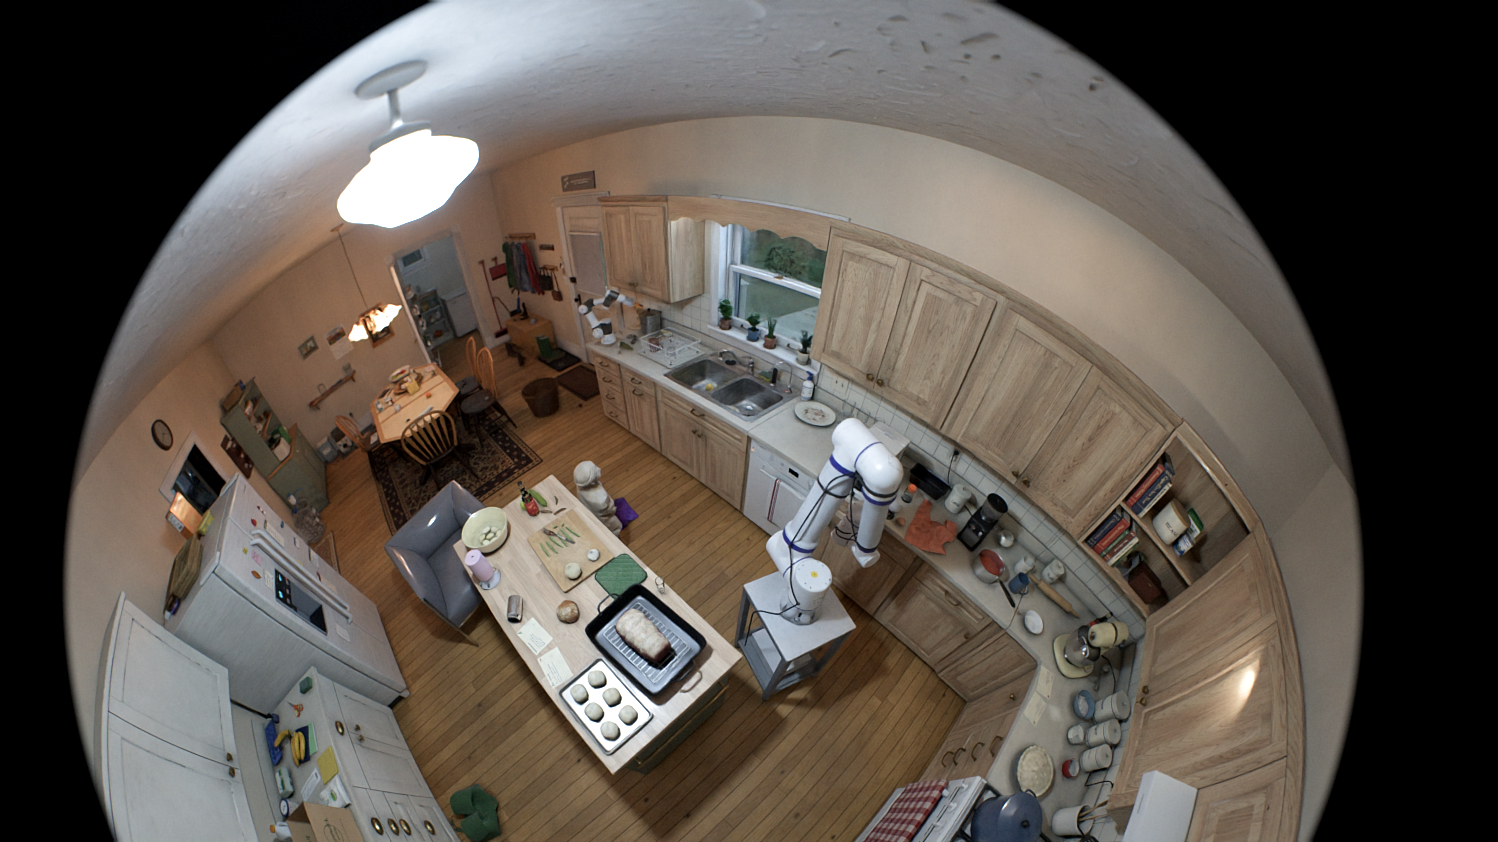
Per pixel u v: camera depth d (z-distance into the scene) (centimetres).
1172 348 62.2
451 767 206.3
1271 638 30.3
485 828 178.3
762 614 181.6
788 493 233.0
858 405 224.0
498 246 365.3
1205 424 64.7
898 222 123.1
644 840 194.2
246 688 107.0
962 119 40.4
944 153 78.5
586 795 205.8
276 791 101.8
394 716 218.8
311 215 51.4
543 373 426.8
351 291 255.8
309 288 203.7
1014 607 168.3
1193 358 55.1
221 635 86.1
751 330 242.9
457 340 518.2
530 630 159.6
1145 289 57.3
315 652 144.6
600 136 166.0
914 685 241.4
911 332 139.2
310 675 139.7
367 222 195.8
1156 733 73.0
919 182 98.9
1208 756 42.7
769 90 59.3
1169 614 96.0
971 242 106.6
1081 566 161.8
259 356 198.6
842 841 193.5
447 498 229.4
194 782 39.9
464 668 241.1
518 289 396.2
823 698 238.2
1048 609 167.8
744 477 266.1
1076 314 92.8
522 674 241.5
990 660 189.1
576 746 220.3
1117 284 67.2
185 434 93.8
